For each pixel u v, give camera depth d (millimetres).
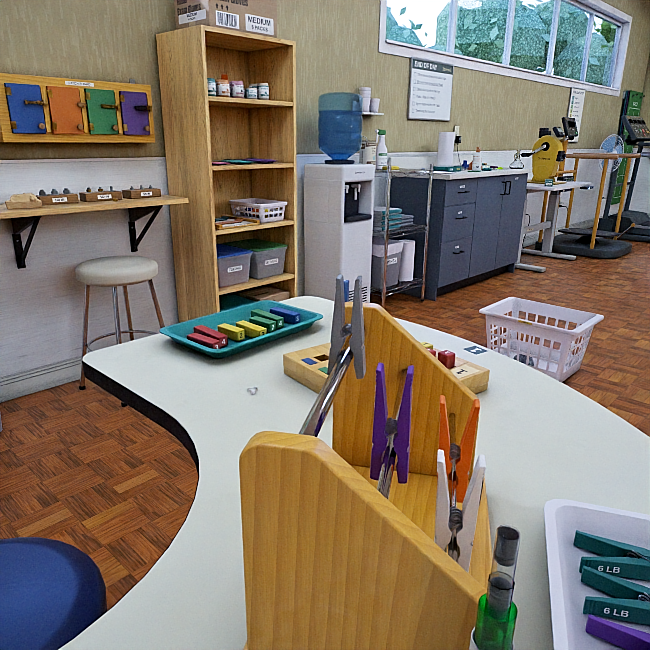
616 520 557
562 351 2602
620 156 5894
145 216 2768
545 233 5586
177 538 561
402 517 327
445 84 4365
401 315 3720
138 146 2667
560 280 4694
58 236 2483
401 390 538
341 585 336
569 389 906
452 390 586
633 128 6424
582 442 747
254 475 325
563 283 4596
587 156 5435
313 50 3326
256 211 2988
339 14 3411
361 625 343
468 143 4841
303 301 1379
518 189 4602
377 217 3601
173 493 1840
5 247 2336
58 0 2277
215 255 2674
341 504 318
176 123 2629
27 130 2190
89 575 813
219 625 462
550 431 775
